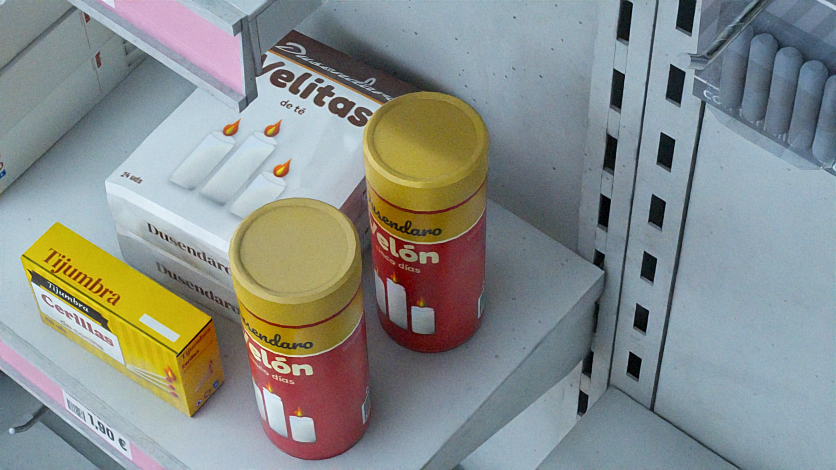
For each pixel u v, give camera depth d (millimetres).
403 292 925
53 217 1029
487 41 956
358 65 1021
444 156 858
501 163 1028
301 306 812
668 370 1031
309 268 820
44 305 964
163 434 941
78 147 1061
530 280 995
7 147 1023
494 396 958
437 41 989
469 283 928
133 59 1090
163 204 940
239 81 592
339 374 870
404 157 858
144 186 947
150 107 1078
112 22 619
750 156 851
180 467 928
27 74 1003
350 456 931
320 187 947
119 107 1079
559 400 1171
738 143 850
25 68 998
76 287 923
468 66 985
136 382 958
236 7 573
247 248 828
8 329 983
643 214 942
